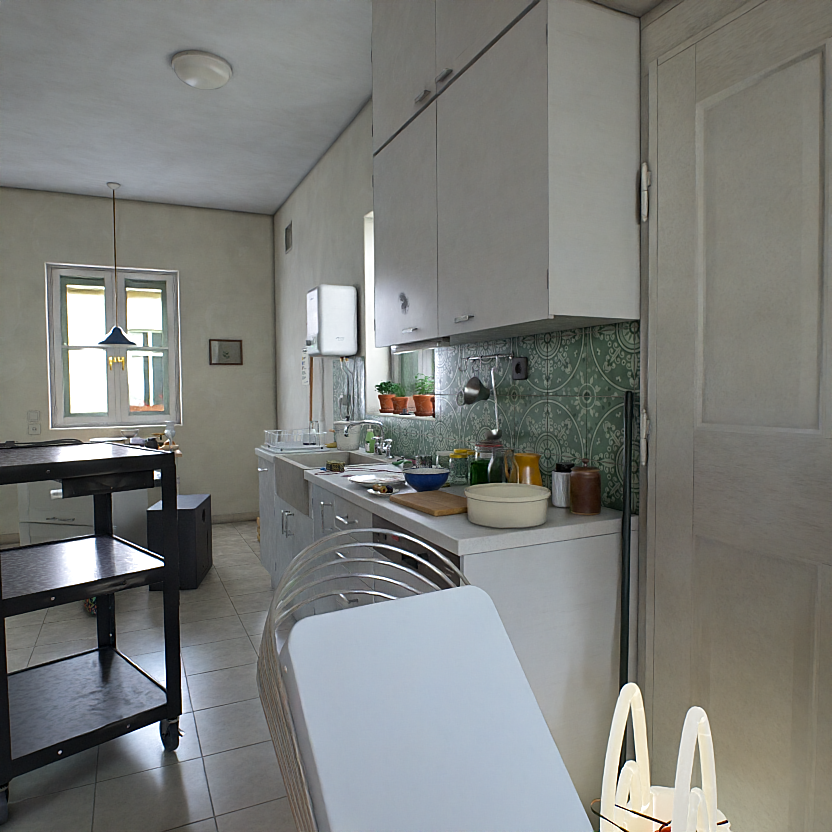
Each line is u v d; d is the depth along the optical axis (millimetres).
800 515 1278
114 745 2156
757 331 1360
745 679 1408
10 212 4964
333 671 504
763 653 1365
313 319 3752
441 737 499
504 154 1723
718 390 1456
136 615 3416
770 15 1303
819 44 1213
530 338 2181
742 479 1400
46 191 5068
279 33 2857
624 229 1660
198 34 2854
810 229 1249
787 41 1272
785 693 1320
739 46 1373
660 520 1622
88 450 2192
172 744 2086
